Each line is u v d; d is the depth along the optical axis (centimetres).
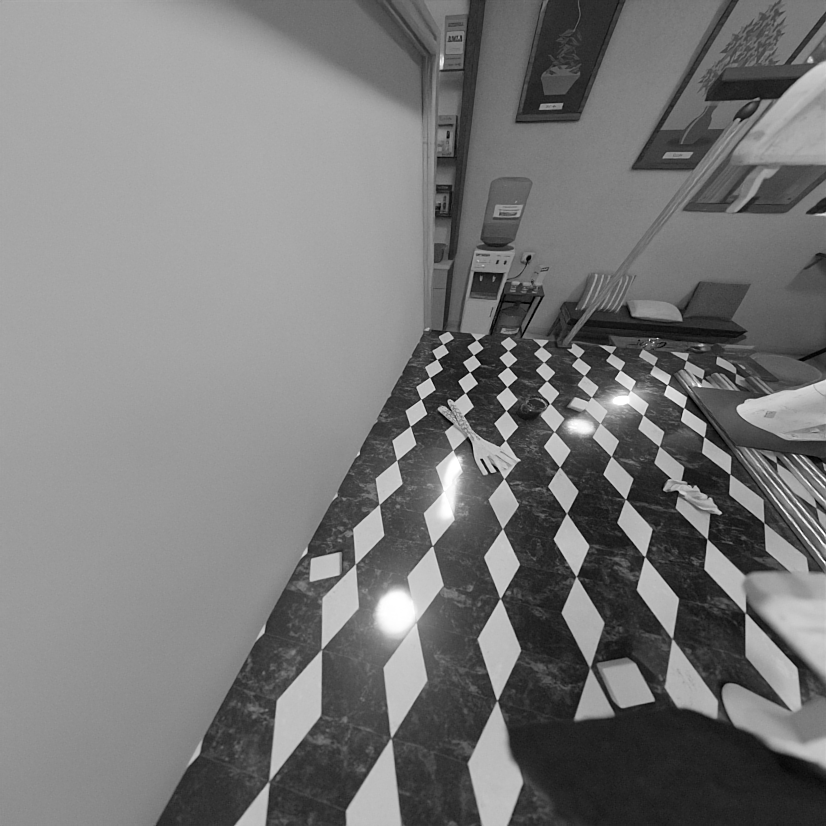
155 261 14.9
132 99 12.5
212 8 14.6
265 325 23.9
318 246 28.4
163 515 18.9
